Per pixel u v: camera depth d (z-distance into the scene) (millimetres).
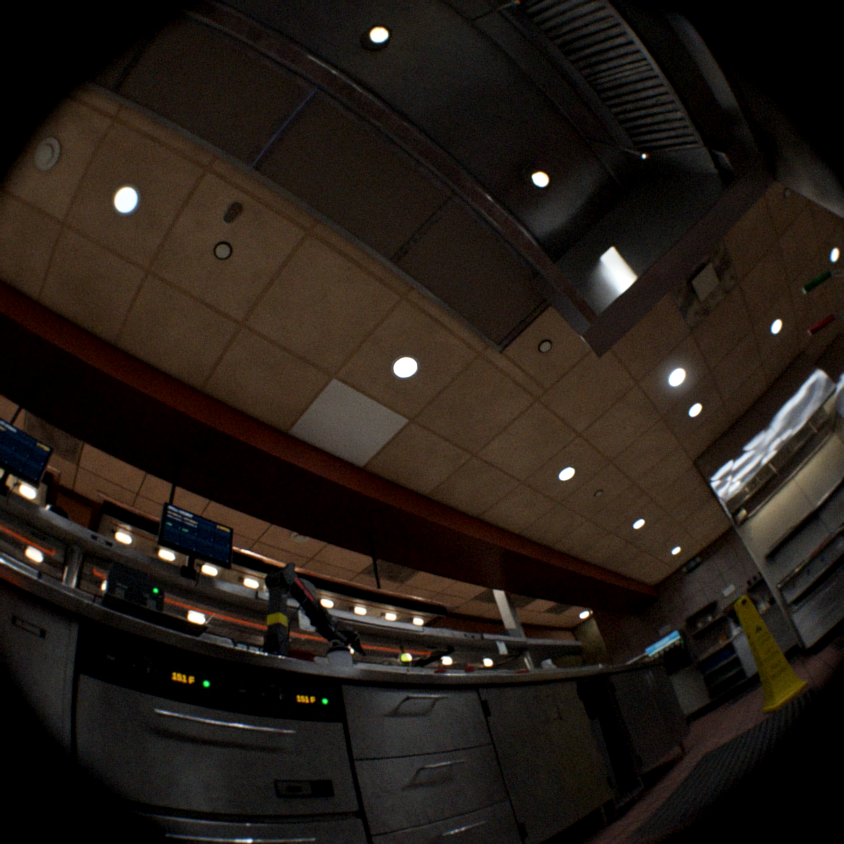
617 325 1868
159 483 3134
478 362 2646
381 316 2311
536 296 2362
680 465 4020
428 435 2962
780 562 3598
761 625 2027
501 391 2837
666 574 6330
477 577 4014
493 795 1021
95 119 1182
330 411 2661
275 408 2556
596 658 7026
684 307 2653
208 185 1626
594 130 1678
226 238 1827
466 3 1176
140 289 1857
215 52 1162
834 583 2430
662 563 5866
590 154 1769
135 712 605
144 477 3068
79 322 1842
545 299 2335
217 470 2474
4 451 1081
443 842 784
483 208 1408
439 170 1288
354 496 2868
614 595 5514
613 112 1543
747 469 3510
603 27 1074
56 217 1421
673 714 2281
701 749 1926
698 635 5393
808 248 2433
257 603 1751
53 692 485
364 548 3297
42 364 1695
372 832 717
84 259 1634
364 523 3083
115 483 3028
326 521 2987
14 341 1544
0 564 540
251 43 996
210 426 2254
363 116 1423
